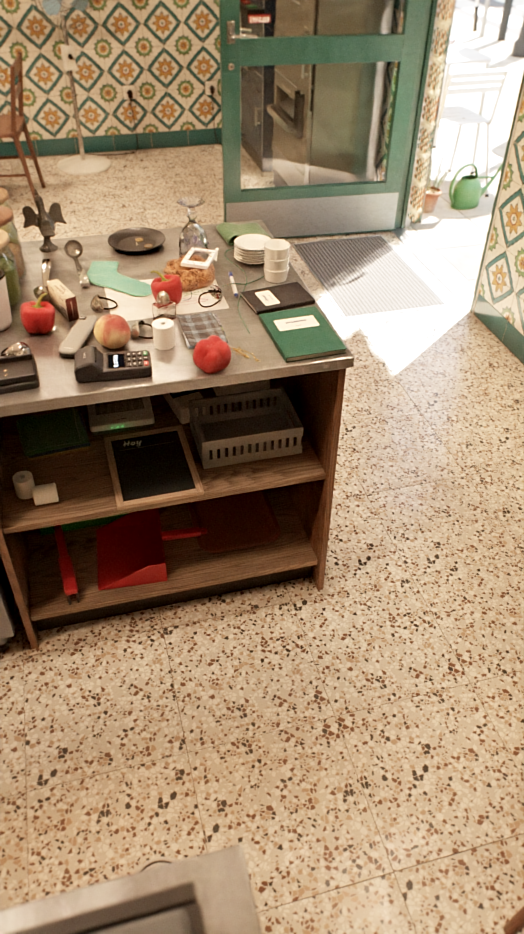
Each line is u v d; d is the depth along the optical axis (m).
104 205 4.622
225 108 3.720
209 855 0.816
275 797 1.769
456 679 2.026
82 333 1.712
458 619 2.183
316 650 2.093
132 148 5.439
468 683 2.018
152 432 2.074
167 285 1.806
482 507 2.555
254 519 2.313
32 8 4.729
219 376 1.624
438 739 1.889
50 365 1.645
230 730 1.901
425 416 2.958
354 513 2.523
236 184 3.982
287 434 1.961
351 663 2.061
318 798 1.768
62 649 2.084
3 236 1.759
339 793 1.778
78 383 1.592
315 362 1.671
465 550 2.398
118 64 5.063
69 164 5.097
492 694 1.992
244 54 3.577
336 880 1.629
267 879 1.629
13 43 4.823
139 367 1.596
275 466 1.987
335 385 1.768
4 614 1.930
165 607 2.203
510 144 3.086
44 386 1.581
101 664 2.048
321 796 1.772
